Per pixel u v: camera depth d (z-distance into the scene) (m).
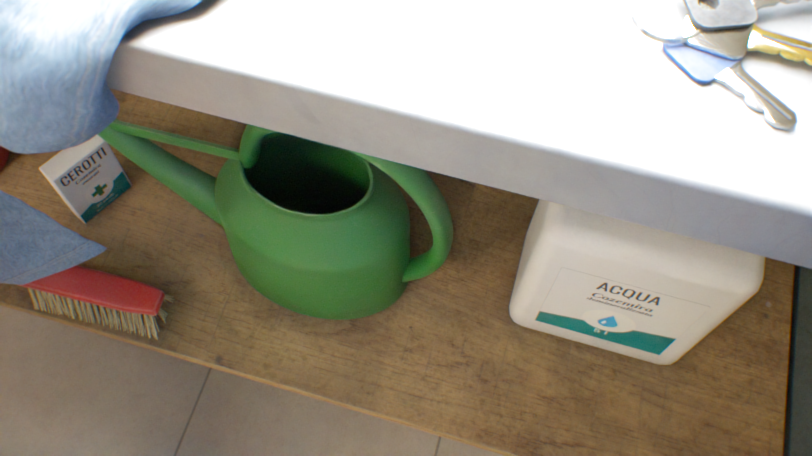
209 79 0.277
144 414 1.060
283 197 0.947
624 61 0.270
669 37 0.272
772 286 0.912
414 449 1.041
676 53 0.269
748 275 0.659
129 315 0.891
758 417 0.844
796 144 0.255
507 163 0.269
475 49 0.272
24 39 0.271
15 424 1.054
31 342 1.105
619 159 0.253
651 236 0.673
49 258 0.554
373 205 0.744
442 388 0.855
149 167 0.832
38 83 0.279
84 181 0.890
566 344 0.879
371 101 0.263
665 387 0.858
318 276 0.780
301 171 0.893
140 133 0.789
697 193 0.252
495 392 0.854
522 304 0.824
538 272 0.746
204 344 0.876
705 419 0.843
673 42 0.269
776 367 0.869
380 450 1.040
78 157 0.863
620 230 0.676
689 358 0.873
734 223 0.261
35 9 0.272
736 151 0.254
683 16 0.279
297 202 0.953
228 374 1.085
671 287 0.690
